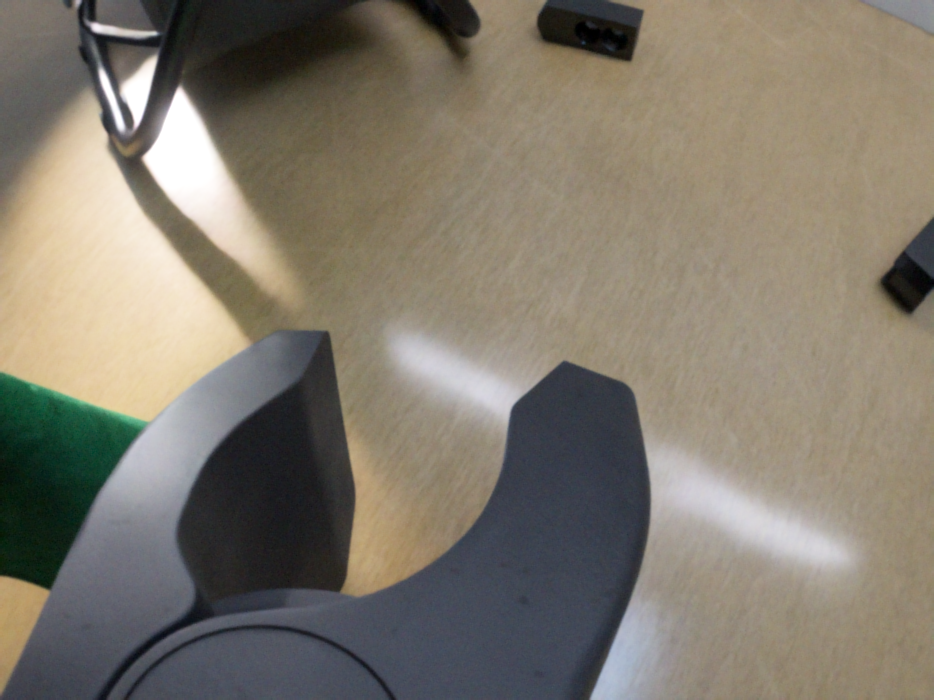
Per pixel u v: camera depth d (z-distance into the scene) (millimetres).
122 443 165
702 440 300
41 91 462
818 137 418
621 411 119
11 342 329
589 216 374
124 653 69
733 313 338
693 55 465
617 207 378
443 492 288
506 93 434
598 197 382
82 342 330
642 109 427
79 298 345
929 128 434
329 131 414
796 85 451
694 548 273
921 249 324
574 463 103
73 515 167
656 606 260
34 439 141
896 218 379
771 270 354
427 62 454
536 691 69
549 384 126
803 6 523
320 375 139
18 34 522
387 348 328
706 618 256
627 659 248
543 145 405
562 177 390
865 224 375
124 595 76
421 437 302
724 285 348
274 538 126
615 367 321
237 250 362
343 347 328
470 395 314
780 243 365
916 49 500
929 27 517
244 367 127
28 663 66
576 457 105
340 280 350
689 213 376
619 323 335
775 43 482
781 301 343
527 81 441
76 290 349
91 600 75
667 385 316
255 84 445
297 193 385
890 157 412
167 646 71
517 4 499
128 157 386
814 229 371
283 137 412
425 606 78
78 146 418
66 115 440
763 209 379
